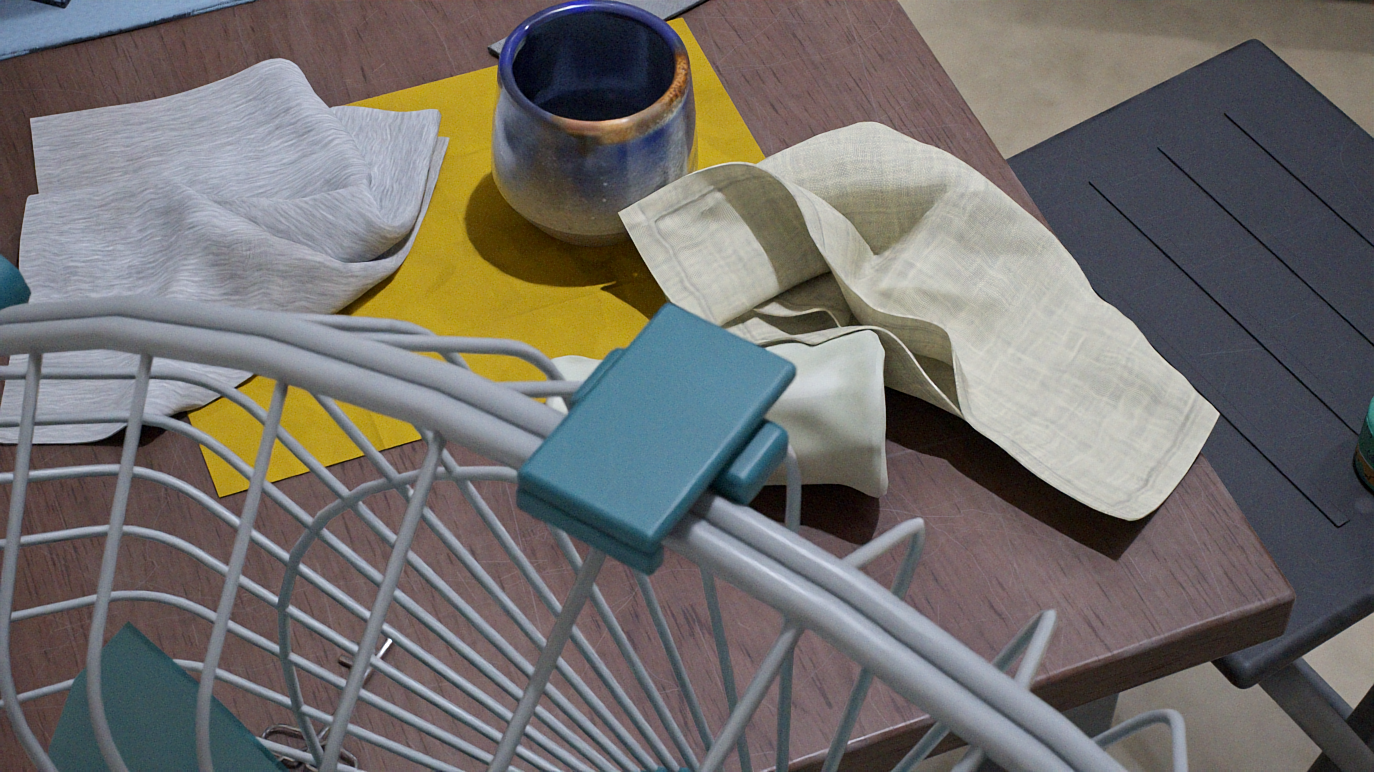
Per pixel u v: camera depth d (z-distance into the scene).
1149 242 1.470
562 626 0.430
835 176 1.045
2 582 0.493
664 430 0.425
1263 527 1.352
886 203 1.047
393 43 1.140
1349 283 1.455
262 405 1.017
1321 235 1.476
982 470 1.005
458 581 0.970
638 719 0.592
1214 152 1.513
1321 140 1.521
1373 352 1.425
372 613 0.443
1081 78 2.220
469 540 0.981
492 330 1.042
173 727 0.576
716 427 0.426
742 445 0.430
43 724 0.930
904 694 0.417
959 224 1.036
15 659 0.946
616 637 0.571
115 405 1.011
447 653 0.951
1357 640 1.880
